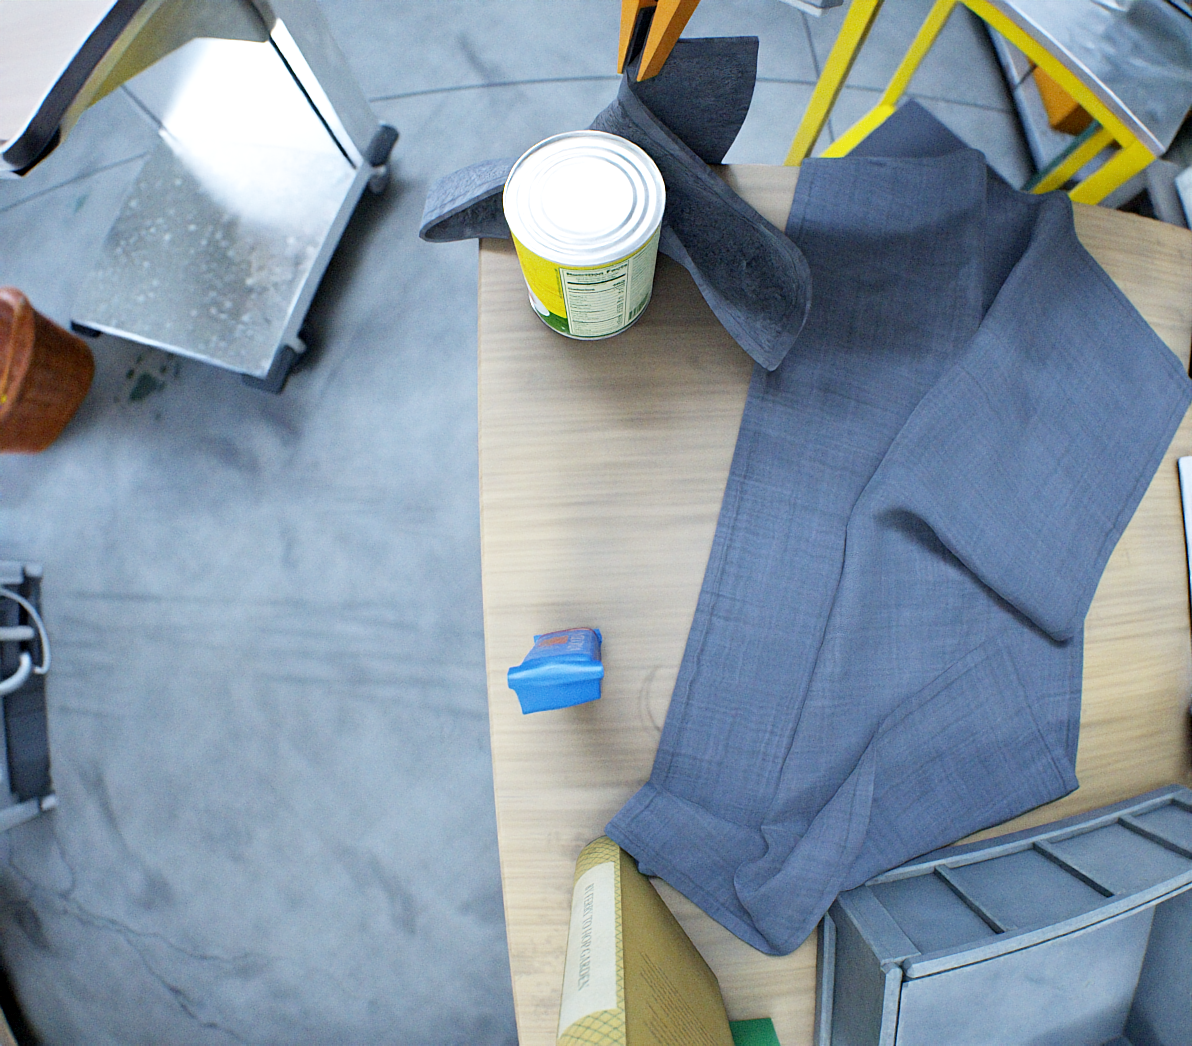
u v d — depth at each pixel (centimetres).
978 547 35.1
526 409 37.8
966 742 36.7
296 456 124.2
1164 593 37.3
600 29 127.8
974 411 35.7
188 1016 119.4
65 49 42.8
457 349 124.9
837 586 37.2
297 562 123.4
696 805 36.0
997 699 36.8
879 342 37.7
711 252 37.7
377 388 124.6
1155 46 42.8
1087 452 37.4
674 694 37.0
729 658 37.1
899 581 36.7
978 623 36.9
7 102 42.4
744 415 37.6
